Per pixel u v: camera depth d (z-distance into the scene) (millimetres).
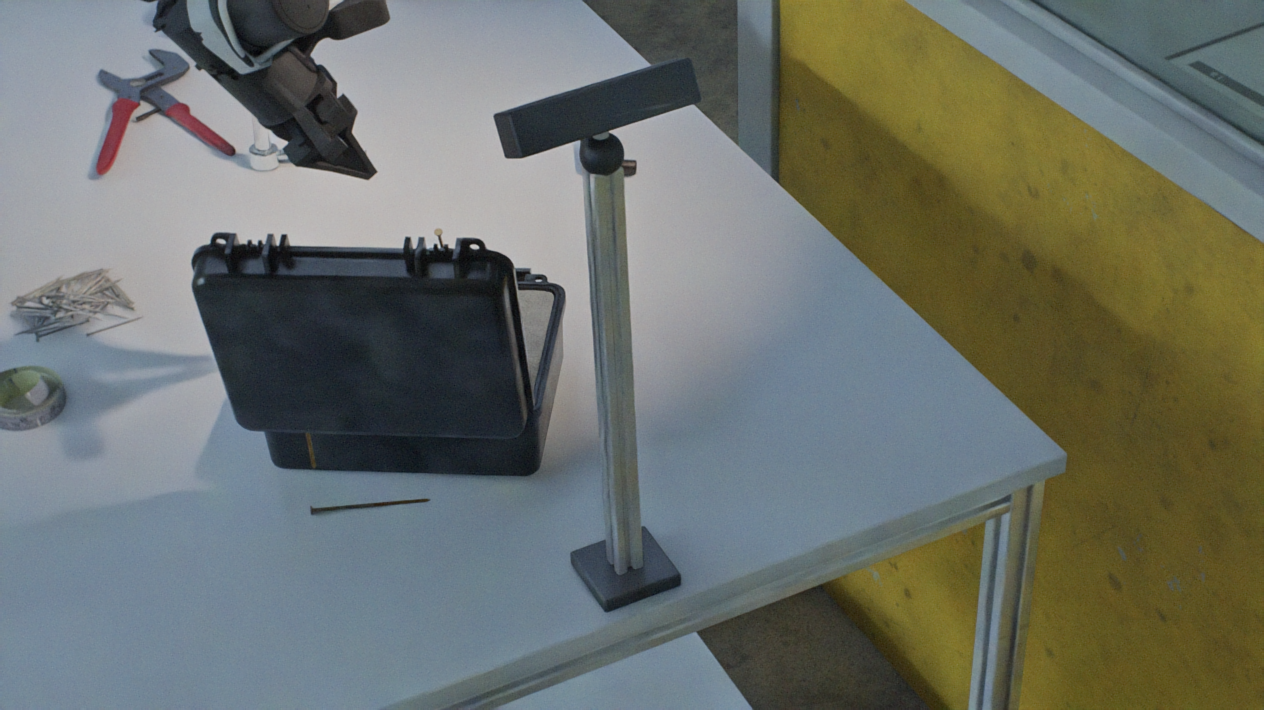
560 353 1545
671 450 1477
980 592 1569
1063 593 2069
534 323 1505
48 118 1928
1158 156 1665
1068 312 1895
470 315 1276
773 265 1679
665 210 1757
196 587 1368
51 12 2122
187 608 1351
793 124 2293
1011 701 1623
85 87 1979
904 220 2128
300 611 1345
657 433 1495
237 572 1380
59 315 1648
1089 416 1919
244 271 1273
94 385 1565
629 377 1254
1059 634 2103
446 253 1271
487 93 1945
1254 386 1673
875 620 2517
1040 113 1834
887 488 1434
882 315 1614
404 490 1448
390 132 1886
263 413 1371
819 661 2523
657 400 1529
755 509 1419
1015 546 1510
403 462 1452
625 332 1231
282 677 1294
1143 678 1979
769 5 2229
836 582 2590
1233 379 1696
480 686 1300
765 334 1597
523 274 1585
